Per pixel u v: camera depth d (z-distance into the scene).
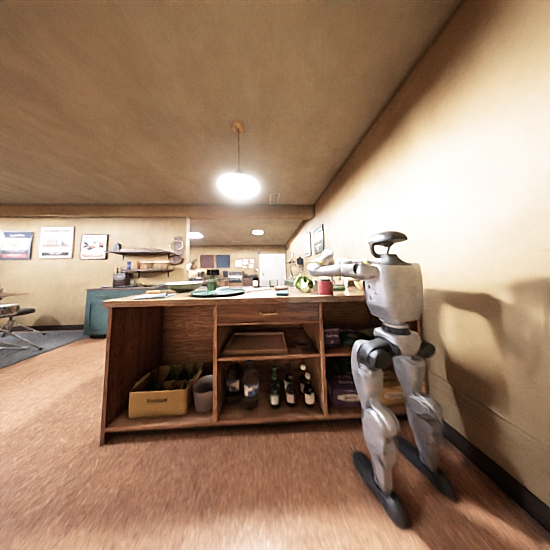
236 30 0.714
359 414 0.790
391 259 0.613
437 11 0.671
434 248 0.774
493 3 0.559
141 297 0.802
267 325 1.198
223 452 0.694
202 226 3.677
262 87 0.935
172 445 0.726
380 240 0.627
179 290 1.048
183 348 1.158
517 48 0.509
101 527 0.493
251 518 0.506
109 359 0.767
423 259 0.829
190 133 1.234
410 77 0.875
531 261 0.493
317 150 1.429
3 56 0.786
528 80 0.490
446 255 0.723
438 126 0.742
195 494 0.563
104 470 0.637
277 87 0.937
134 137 1.262
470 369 0.648
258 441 0.737
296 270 4.221
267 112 1.082
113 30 0.708
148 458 0.676
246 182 1.207
